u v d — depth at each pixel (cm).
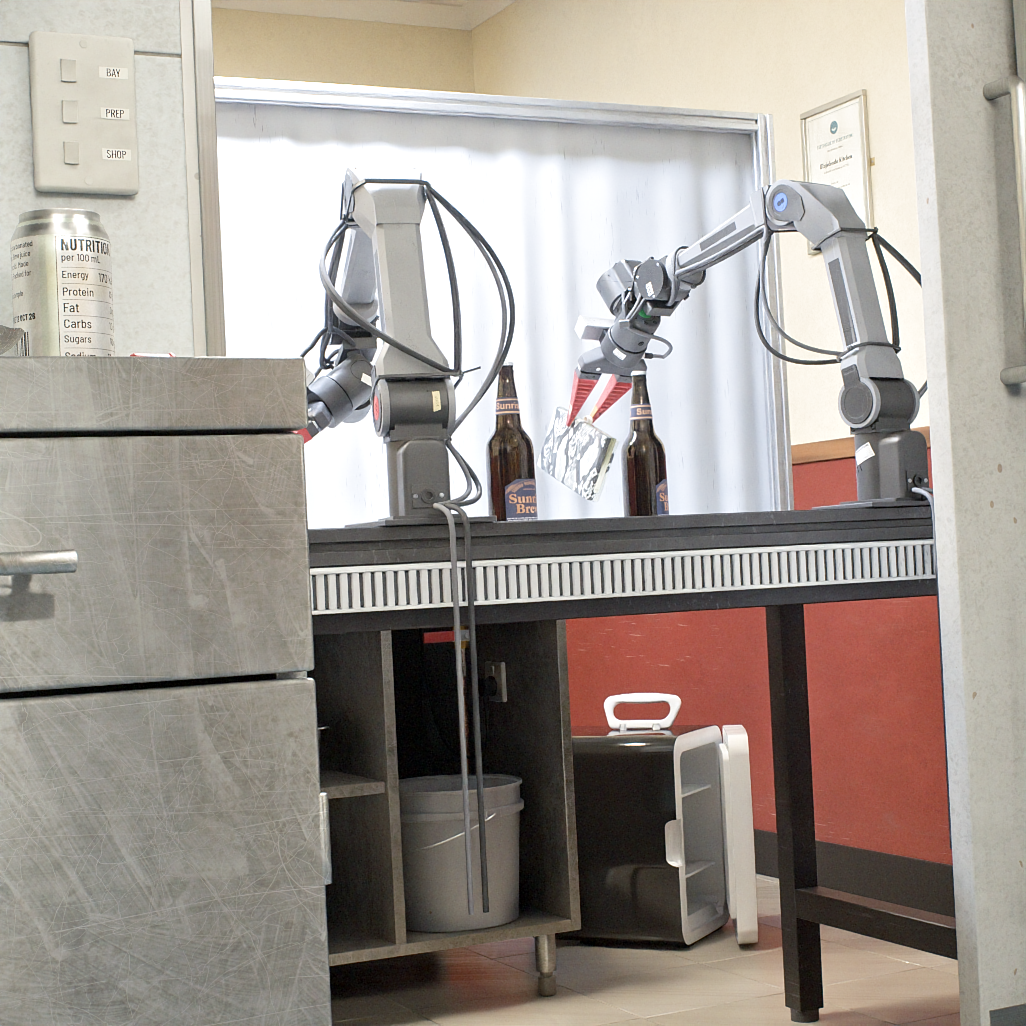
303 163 282.9
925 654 393.4
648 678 498.7
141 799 98.6
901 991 324.6
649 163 308.2
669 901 367.7
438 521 195.7
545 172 300.0
